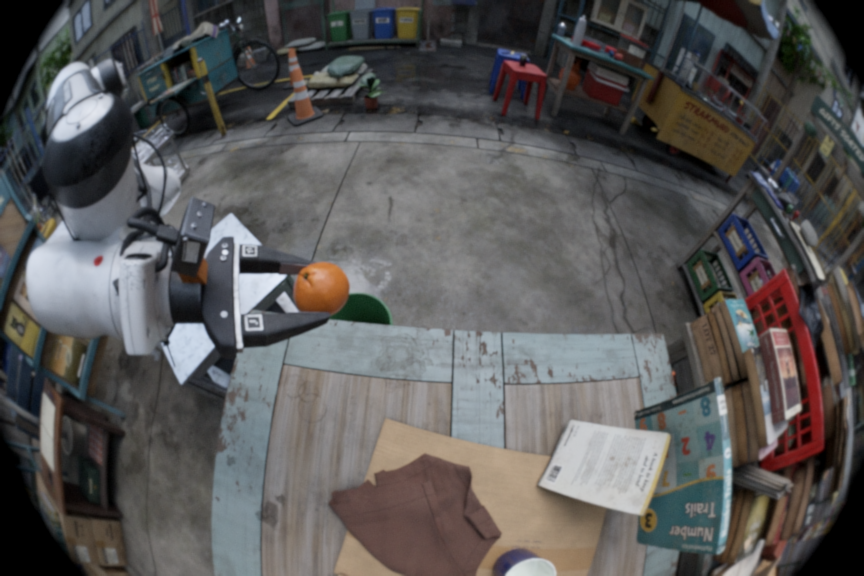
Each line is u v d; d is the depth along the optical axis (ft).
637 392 1.544
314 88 7.383
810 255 1.508
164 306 0.534
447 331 1.732
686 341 1.599
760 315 1.207
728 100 10.994
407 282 4.060
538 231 4.795
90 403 2.083
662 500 0.837
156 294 0.496
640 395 1.532
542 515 1.136
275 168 5.401
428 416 1.448
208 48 5.076
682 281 4.484
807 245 1.580
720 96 10.460
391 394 1.500
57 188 0.200
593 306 4.043
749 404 0.917
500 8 10.867
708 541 0.431
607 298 4.140
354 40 11.250
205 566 1.439
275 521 1.009
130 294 0.360
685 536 0.573
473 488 1.229
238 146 5.978
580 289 4.198
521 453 1.340
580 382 1.597
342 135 6.158
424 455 1.300
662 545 0.670
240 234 2.694
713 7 3.550
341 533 1.040
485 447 1.356
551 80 7.612
